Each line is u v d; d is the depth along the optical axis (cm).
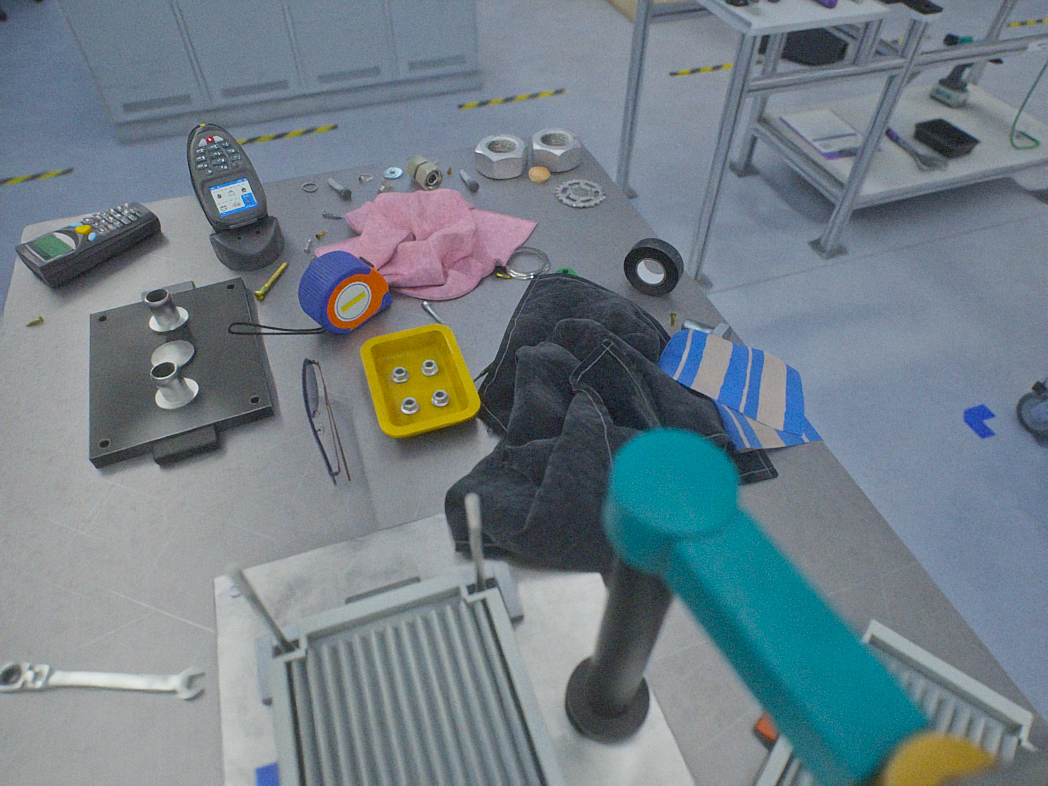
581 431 59.2
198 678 50.9
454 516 56.7
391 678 45.3
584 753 45.7
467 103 307.3
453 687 43.9
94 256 82.5
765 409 67.9
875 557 57.7
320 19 272.0
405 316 78.0
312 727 43.2
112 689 50.3
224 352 71.8
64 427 67.0
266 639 49.7
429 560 55.3
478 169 98.6
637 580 30.7
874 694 21.7
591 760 45.4
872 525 59.8
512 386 68.2
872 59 183.9
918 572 56.7
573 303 75.7
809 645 22.8
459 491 57.2
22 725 48.5
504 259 83.4
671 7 209.8
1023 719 47.2
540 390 64.0
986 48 190.5
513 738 42.9
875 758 20.4
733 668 24.6
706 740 48.1
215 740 48.0
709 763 47.1
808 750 22.0
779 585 24.2
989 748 46.6
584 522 54.5
